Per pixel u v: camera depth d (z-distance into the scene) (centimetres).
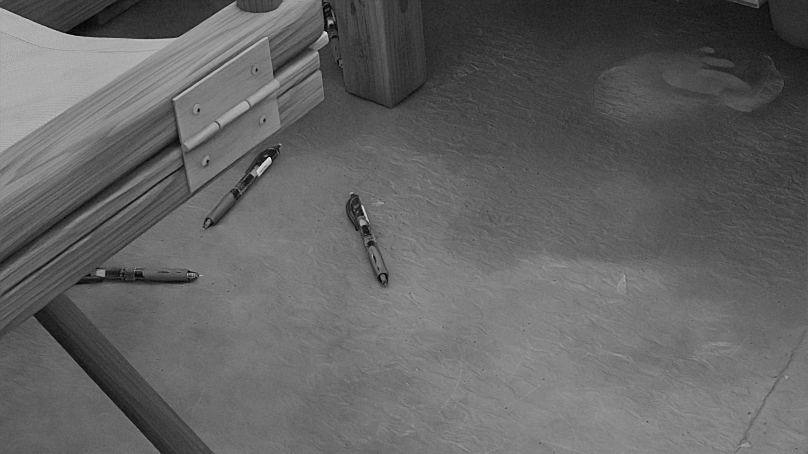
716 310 144.8
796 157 163.4
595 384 137.2
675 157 163.6
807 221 155.0
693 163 162.8
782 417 133.8
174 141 89.1
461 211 156.7
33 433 132.5
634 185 159.9
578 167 162.4
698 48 180.1
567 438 132.1
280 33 93.3
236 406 135.2
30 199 80.3
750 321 143.5
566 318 144.1
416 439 132.1
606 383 137.3
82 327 117.0
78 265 84.2
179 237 153.6
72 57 106.3
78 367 139.0
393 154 164.4
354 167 162.7
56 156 81.9
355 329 143.0
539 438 132.1
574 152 164.5
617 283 147.9
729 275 148.7
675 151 164.4
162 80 87.5
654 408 134.8
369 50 168.6
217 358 140.0
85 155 82.9
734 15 185.7
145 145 86.2
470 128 168.0
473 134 167.2
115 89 86.7
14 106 100.1
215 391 136.6
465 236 153.6
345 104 171.8
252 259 151.0
